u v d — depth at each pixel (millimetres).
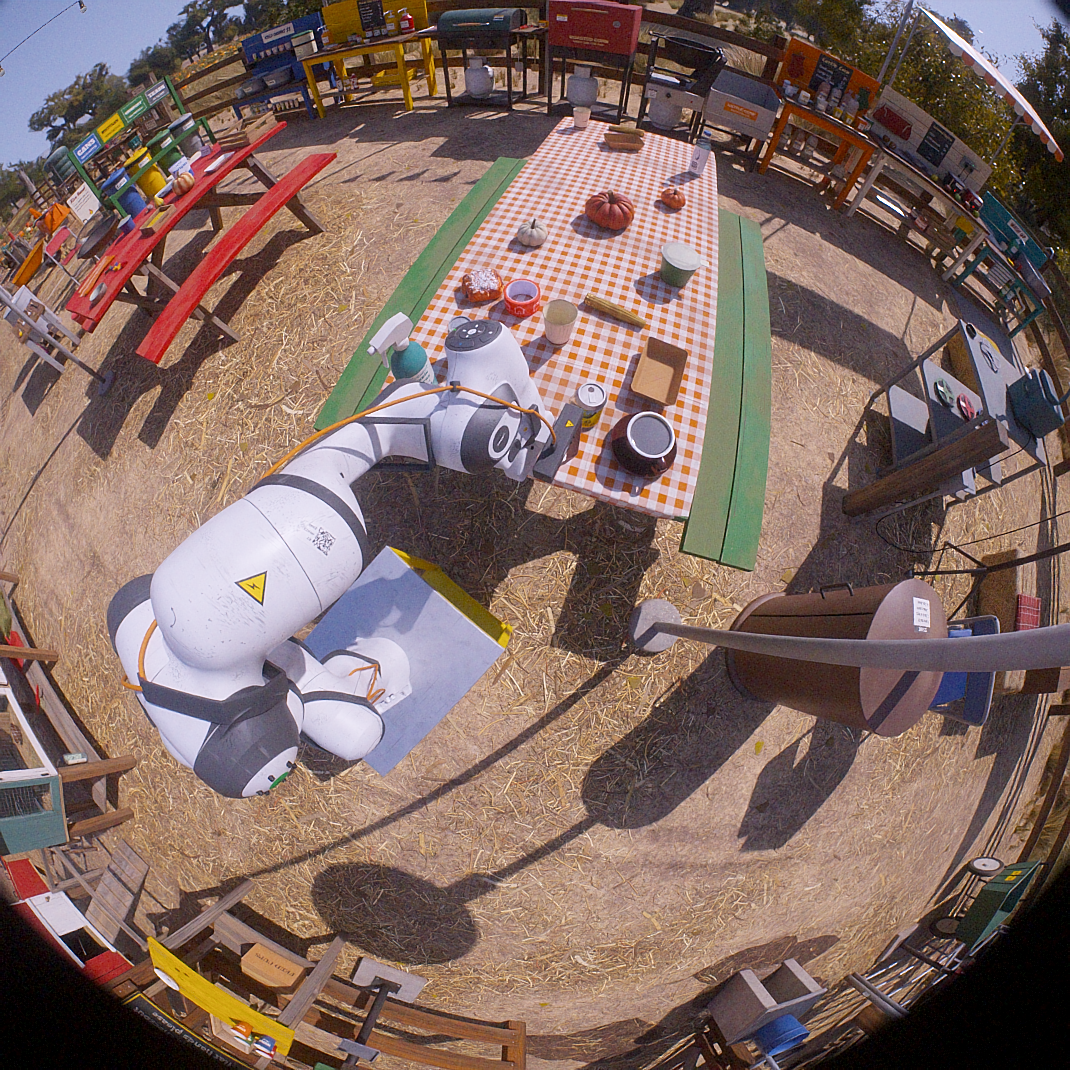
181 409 1766
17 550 1321
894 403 1563
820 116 1867
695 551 1045
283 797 1032
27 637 1066
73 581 1315
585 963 655
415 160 2630
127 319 2135
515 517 1544
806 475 1586
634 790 1099
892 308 2073
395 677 709
